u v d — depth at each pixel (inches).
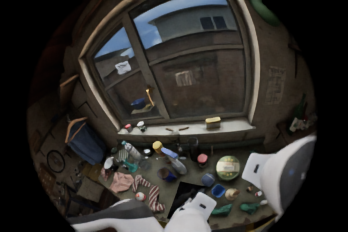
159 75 76.96
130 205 4.03
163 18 78.19
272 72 7.62
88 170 42.86
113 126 32.90
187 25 81.68
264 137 16.54
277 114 11.64
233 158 17.33
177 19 77.04
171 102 93.74
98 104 26.25
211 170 19.55
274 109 11.48
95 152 40.45
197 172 20.54
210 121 19.57
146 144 32.07
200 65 62.66
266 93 10.66
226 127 19.37
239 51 43.68
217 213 9.50
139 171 25.54
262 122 14.82
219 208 10.34
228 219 7.75
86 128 37.23
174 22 81.45
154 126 29.17
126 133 31.33
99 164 54.11
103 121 33.30
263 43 5.44
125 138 36.56
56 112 28.92
